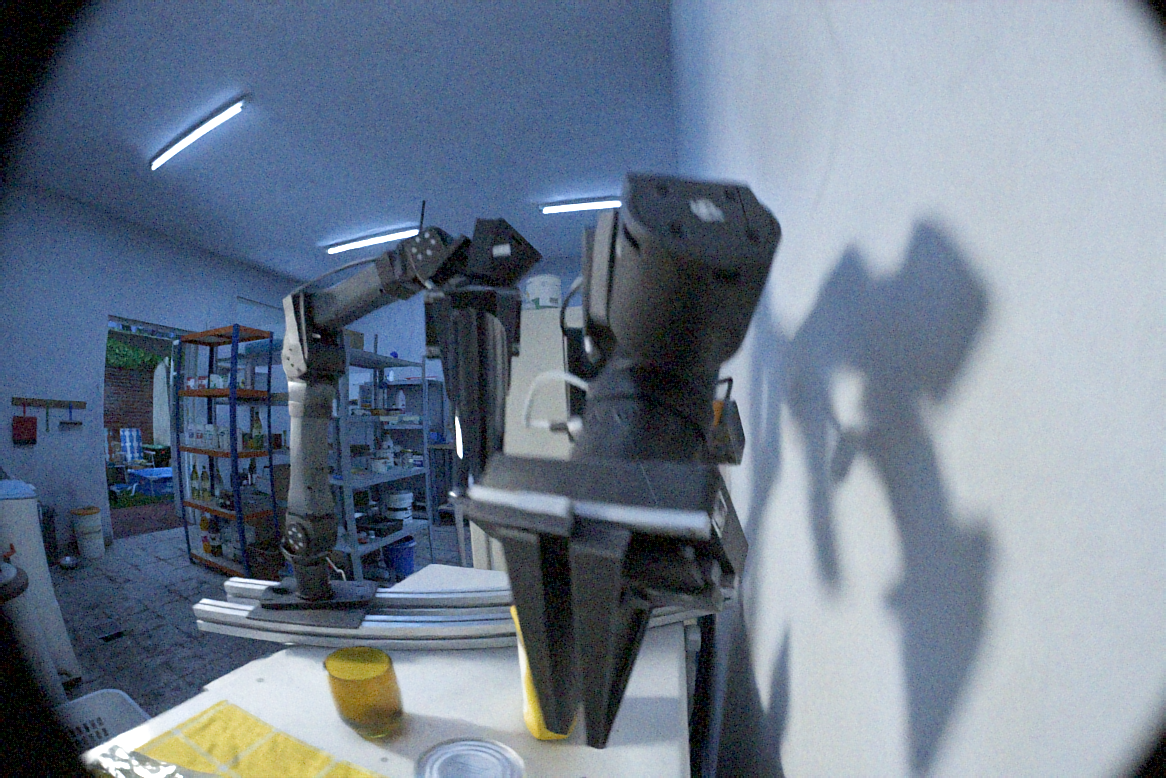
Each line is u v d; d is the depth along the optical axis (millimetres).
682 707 416
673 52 1613
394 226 3774
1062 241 82
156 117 1356
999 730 83
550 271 5033
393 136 2374
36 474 1299
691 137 1301
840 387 296
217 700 278
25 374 1256
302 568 522
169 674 978
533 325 1159
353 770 255
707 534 137
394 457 4971
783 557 444
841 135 239
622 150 2847
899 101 160
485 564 1131
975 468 136
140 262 2458
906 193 176
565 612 164
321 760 254
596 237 212
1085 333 78
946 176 139
